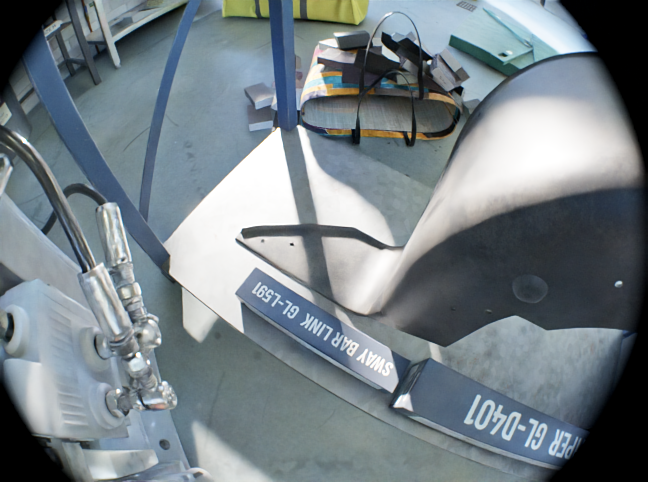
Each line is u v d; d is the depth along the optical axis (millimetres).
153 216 733
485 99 389
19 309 182
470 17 1379
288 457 469
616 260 137
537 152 193
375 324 528
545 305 222
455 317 346
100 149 881
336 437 490
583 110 168
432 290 330
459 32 1175
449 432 387
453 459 446
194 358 564
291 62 606
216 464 454
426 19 1469
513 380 455
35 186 819
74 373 218
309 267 580
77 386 212
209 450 469
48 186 184
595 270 159
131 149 866
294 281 570
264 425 502
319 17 1288
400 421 439
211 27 1363
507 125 261
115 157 853
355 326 527
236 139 863
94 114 1004
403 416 443
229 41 1232
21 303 195
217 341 584
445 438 415
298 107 883
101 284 213
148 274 654
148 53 1259
